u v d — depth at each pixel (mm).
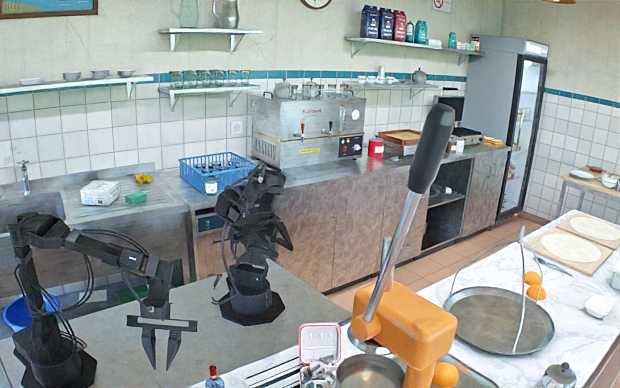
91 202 1909
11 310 1897
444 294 1356
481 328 1170
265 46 2720
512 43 3654
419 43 3311
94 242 821
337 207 2667
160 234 1992
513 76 3715
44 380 833
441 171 3821
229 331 1185
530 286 1363
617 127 3524
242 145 2836
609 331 1132
